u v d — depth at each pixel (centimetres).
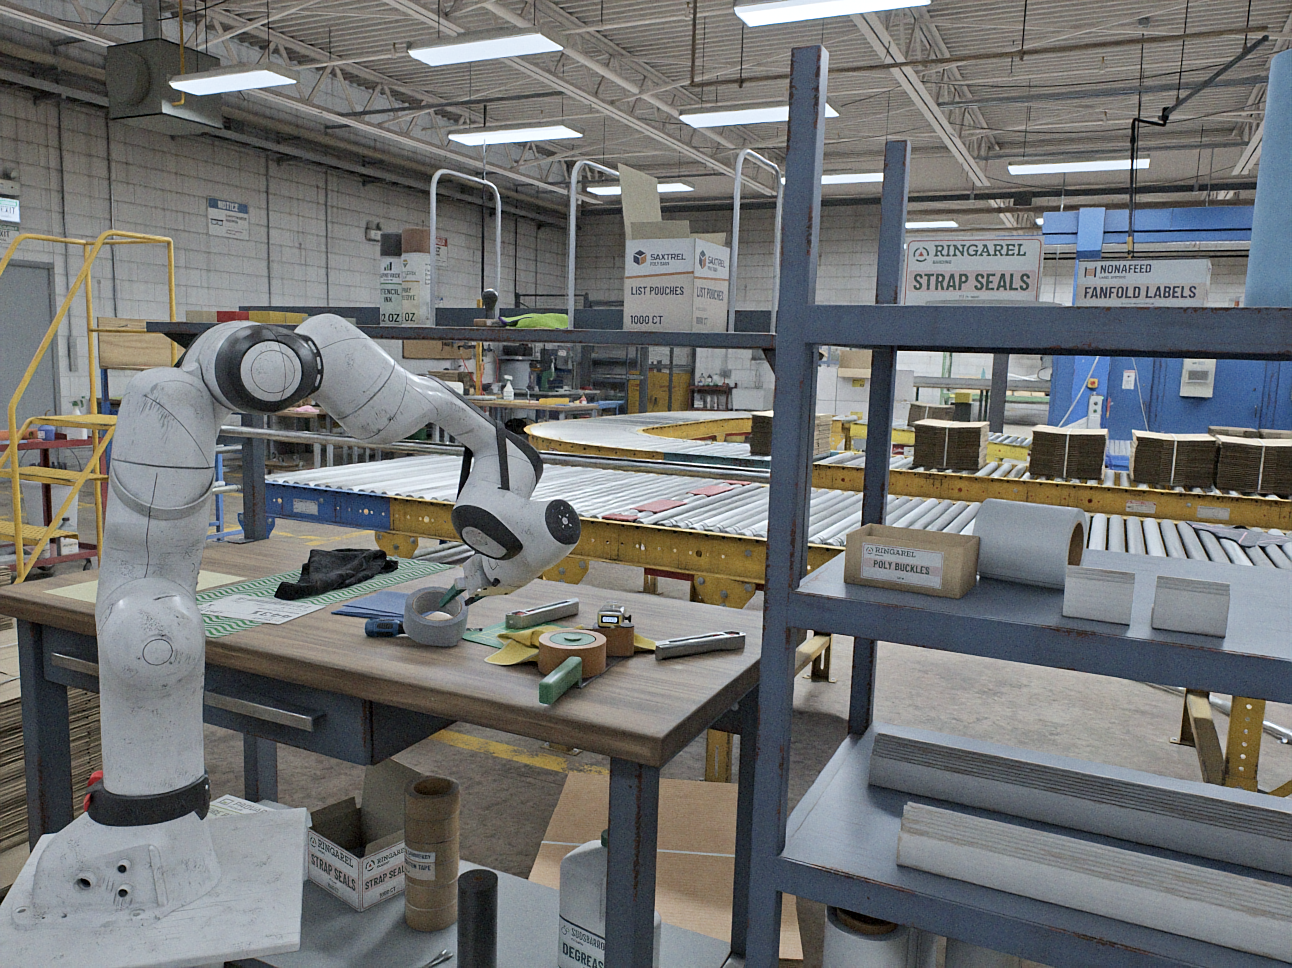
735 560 312.1
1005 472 528.2
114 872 112.9
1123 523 361.9
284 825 136.0
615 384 1852.1
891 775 157.9
